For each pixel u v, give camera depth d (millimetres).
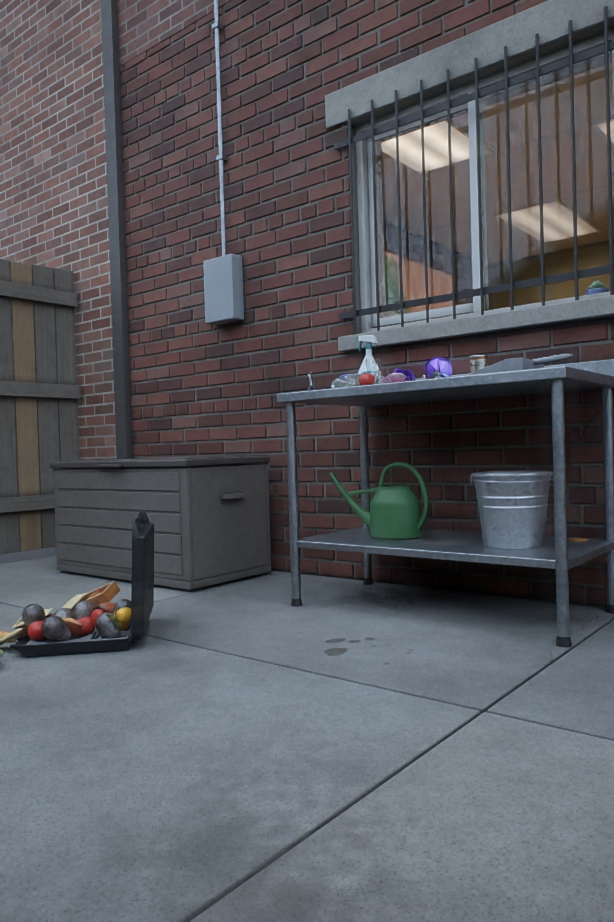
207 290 3803
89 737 1568
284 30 3527
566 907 948
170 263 4117
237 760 1429
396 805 1231
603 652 2082
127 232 4357
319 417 3462
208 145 3889
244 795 1283
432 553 2432
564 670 1929
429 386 2386
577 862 1048
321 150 3411
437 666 1997
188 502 3142
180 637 2395
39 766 1429
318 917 943
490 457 2909
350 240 3324
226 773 1373
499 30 2816
